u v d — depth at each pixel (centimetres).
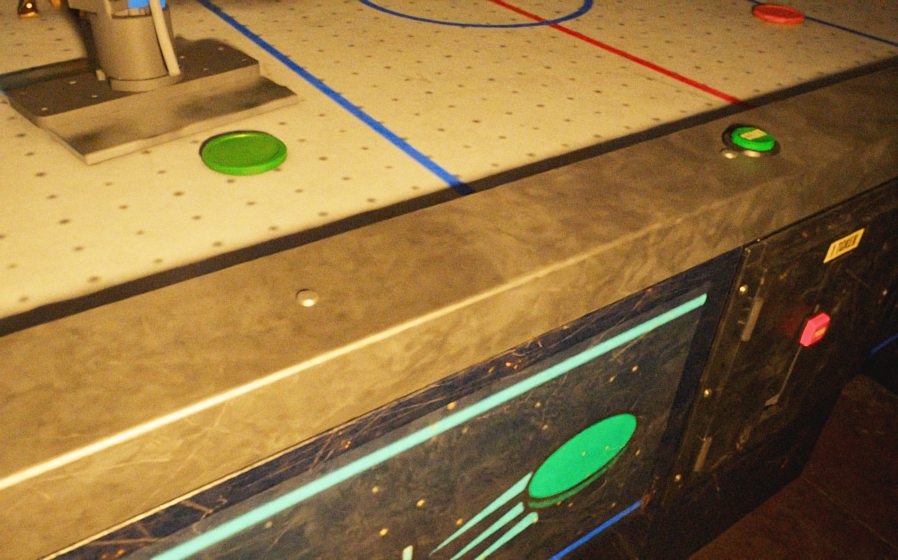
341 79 70.4
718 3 100.5
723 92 72.8
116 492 31.8
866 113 64.2
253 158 55.0
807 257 59.9
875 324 80.1
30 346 34.6
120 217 48.4
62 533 31.3
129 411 31.6
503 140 61.1
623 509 67.3
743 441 73.9
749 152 55.8
